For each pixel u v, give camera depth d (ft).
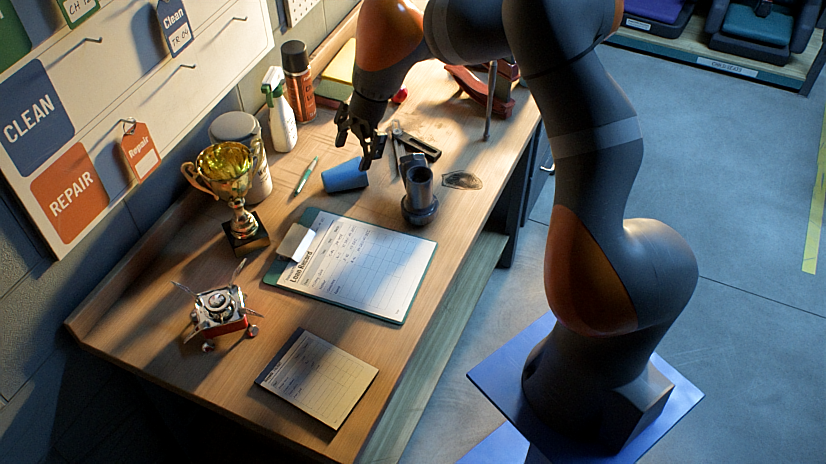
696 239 8.427
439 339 6.841
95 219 4.351
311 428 4.136
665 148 9.444
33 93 3.627
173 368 4.396
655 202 8.815
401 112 5.951
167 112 4.643
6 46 3.396
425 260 4.910
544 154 7.386
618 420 4.058
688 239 8.428
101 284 4.572
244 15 5.070
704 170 9.173
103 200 4.361
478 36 3.706
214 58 4.914
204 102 4.974
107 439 5.316
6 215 3.781
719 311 7.766
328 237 5.050
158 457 6.102
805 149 9.417
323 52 6.232
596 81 3.261
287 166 5.542
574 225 3.365
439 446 6.787
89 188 4.217
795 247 8.341
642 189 8.960
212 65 4.919
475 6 3.668
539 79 3.309
